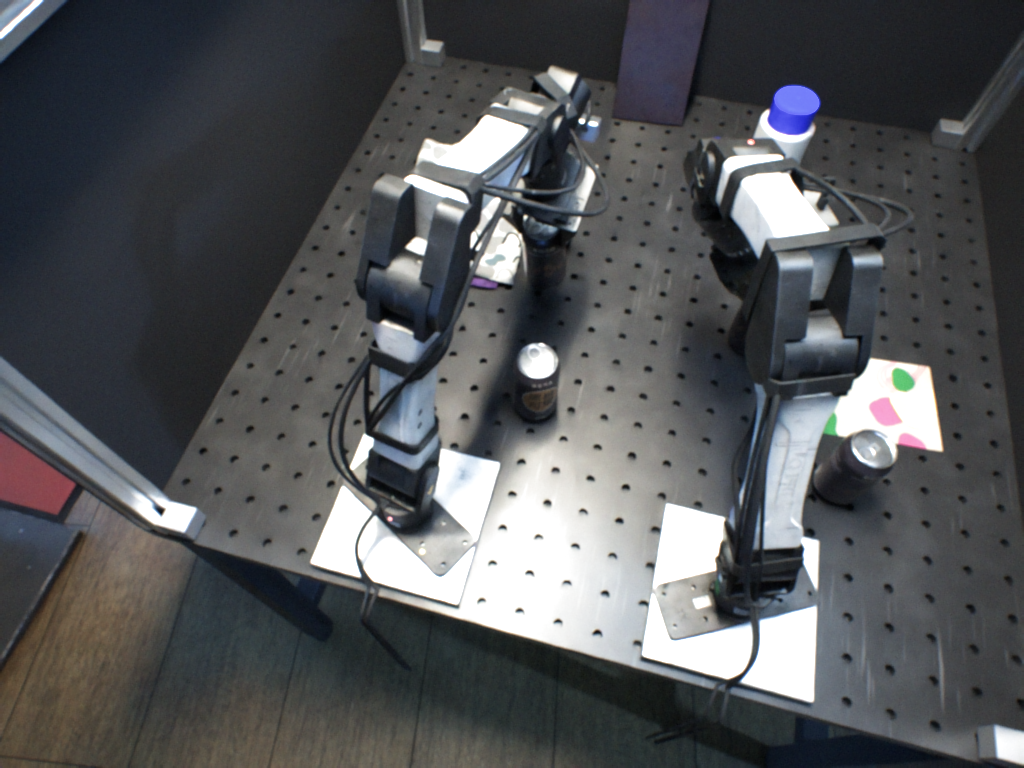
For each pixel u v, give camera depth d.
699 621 0.822
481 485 0.928
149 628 1.650
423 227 0.626
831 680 0.808
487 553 0.893
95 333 0.756
